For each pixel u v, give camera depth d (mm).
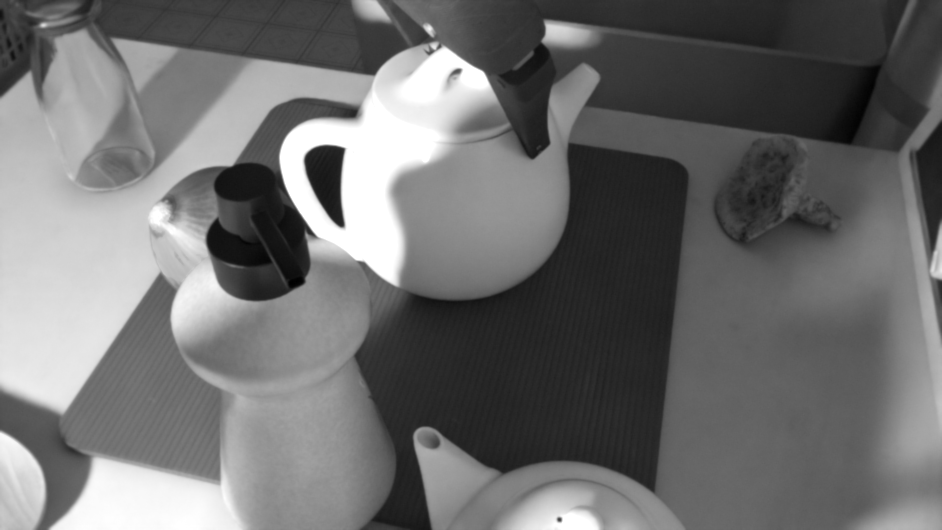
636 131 581
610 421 415
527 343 448
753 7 1287
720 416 423
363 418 342
